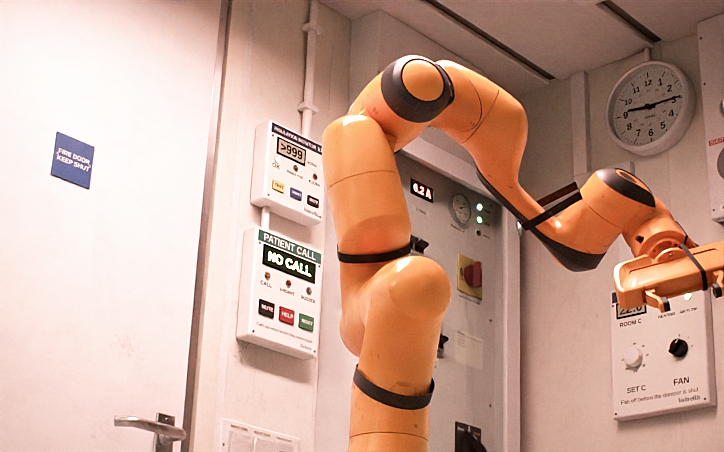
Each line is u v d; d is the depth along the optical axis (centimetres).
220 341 249.5
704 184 289.3
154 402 235.5
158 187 248.0
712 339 275.4
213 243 254.0
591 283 302.8
